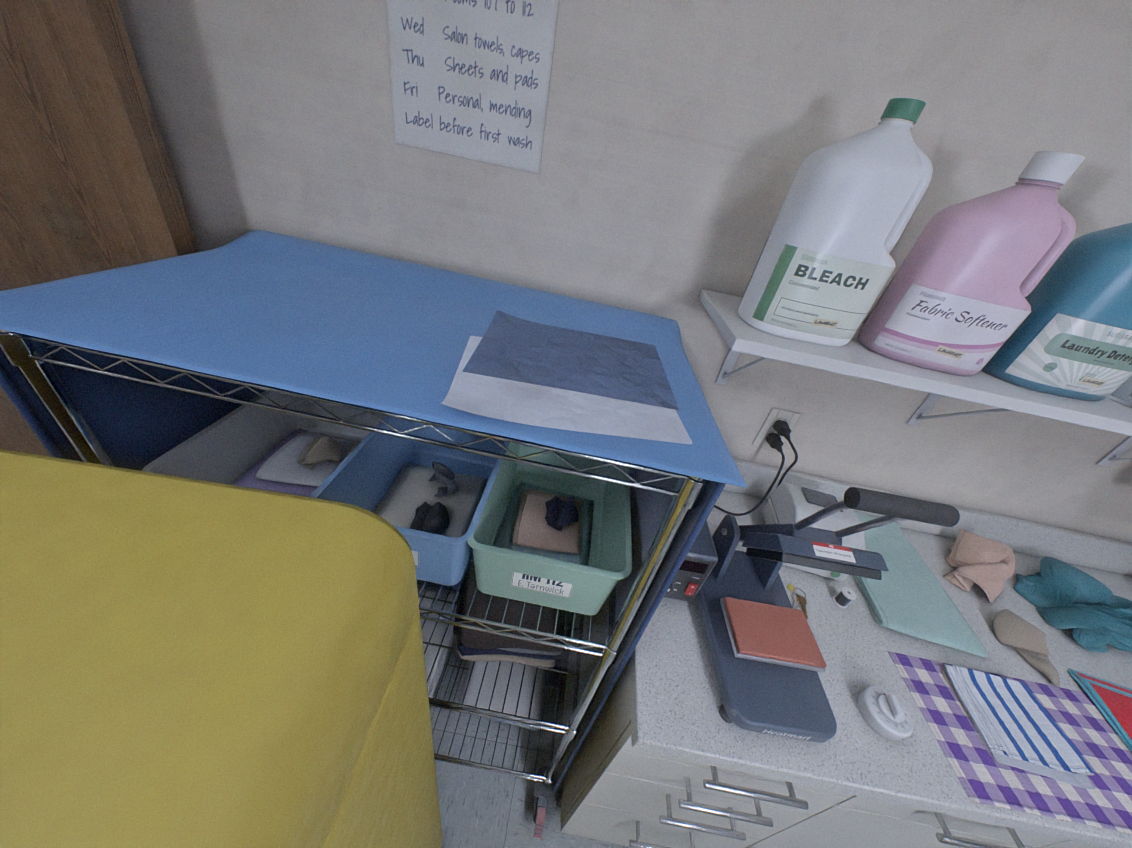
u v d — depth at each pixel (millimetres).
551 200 760
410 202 790
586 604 662
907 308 592
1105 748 677
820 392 914
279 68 695
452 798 1131
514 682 1173
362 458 727
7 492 281
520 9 618
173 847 169
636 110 671
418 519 756
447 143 727
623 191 738
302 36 667
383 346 500
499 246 817
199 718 198
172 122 760
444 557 627
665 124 677
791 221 557
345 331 515
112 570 248
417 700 451
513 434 393
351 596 278
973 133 639
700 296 815
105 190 669
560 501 820
